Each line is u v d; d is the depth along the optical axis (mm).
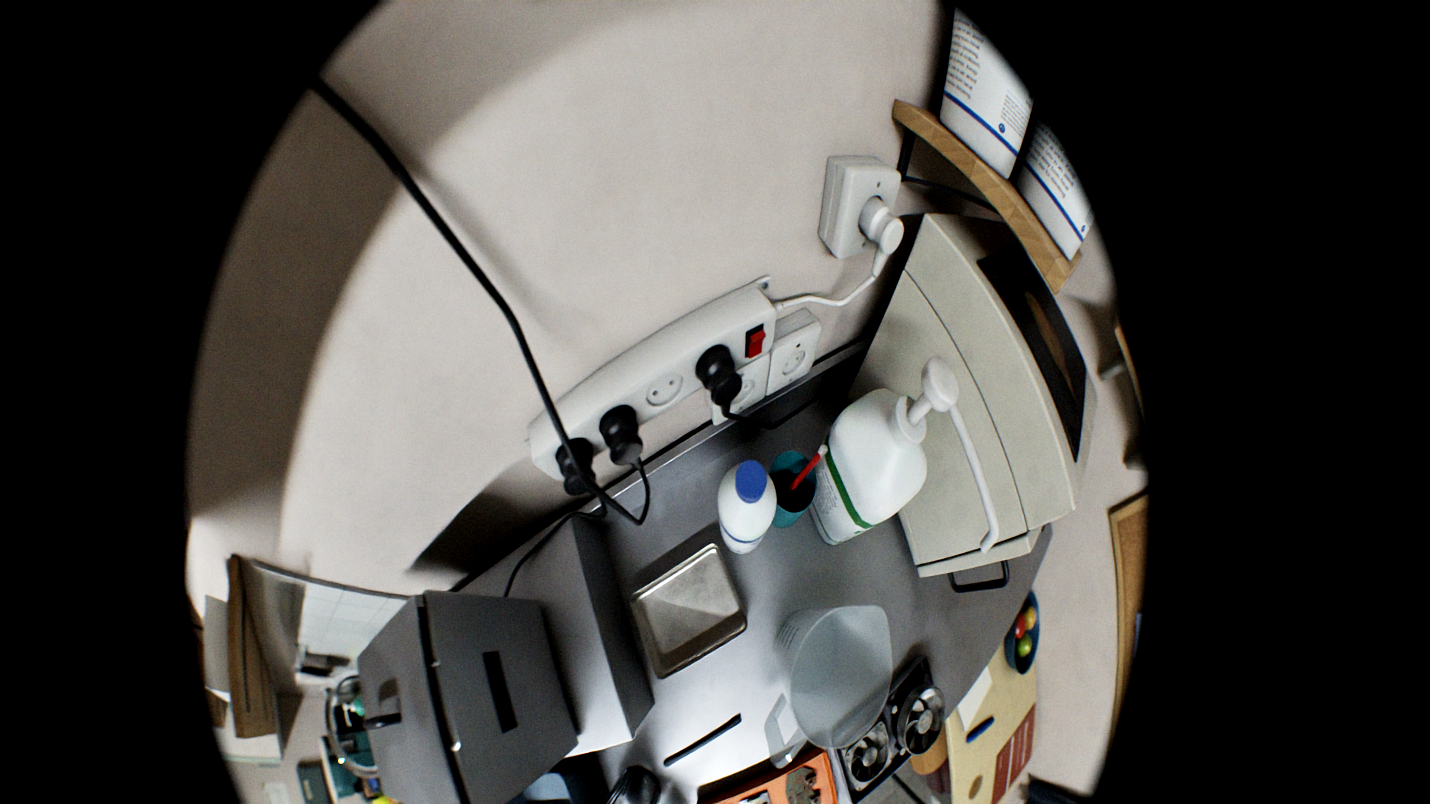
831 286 275
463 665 199
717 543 450
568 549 378
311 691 488
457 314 145
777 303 251
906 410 196
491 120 67
